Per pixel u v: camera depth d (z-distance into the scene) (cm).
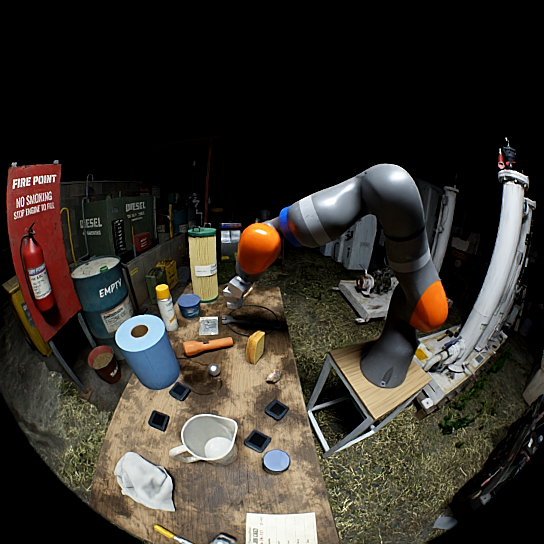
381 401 49.0
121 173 328.8
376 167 34.3
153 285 191.8
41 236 37.4
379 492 34.4
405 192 28.4
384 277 242.2
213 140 287.8
